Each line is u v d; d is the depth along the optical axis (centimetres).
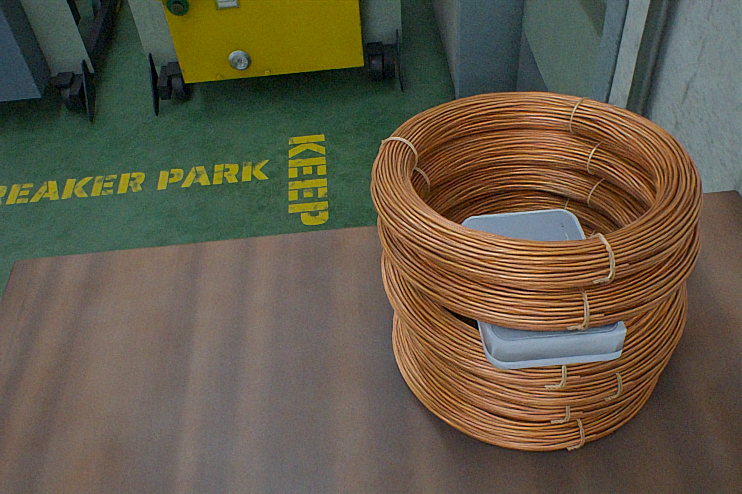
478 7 194.4
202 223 189.8
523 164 49.6
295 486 44.9
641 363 41.3
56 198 200.1
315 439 47.0
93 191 201.1
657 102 75.7
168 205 195.4
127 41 255.1
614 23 84.2
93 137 218.2
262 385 50.1
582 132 46.1
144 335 53.7
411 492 44.2
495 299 36.0
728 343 50.0
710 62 63.8
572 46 155.5
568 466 44.7
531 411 43.1
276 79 233.1
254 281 56.7
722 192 60.1
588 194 48.3
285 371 50.8
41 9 208.1
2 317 55.8
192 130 217.4
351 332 52.7
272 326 53.5
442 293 37.4
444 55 236.4
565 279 34.4
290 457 46.3
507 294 35.9
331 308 54.3
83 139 217.8
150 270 58.1
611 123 44.3
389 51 222.5
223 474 45.8
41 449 47.8
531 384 39.2
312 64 212.4
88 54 232.4
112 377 51.3
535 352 37.1
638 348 39.5
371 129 212.3
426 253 36.6
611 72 87.1
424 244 36.5
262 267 57.6
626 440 45.6
